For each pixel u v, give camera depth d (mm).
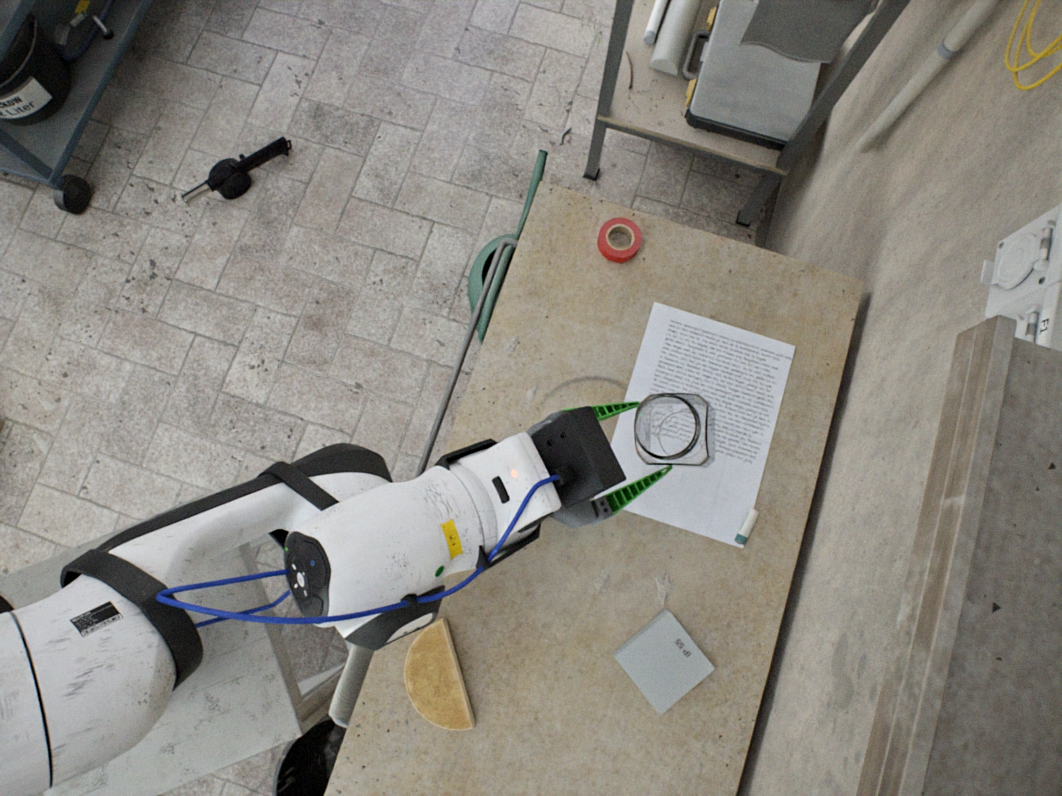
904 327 838
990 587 354
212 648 984
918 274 844
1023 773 336
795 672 832
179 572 462
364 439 1685
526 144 1838
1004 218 687
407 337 1735
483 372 944
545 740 852
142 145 1844
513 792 840
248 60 1893
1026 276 535
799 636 854
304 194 1812
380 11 1922
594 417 530
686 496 909
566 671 868
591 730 854
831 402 934
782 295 964
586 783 842
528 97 1866
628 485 620
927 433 709
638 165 1825
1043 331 492
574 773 845
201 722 964
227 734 961
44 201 1813
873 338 920
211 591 999
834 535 850
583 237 982
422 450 1679
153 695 408
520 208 1802
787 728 804
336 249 1781
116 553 449
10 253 1785
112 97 1874
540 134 1844
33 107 1651
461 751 850
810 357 947
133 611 418
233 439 1686
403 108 1861
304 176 1823
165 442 1685
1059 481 365
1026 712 342
